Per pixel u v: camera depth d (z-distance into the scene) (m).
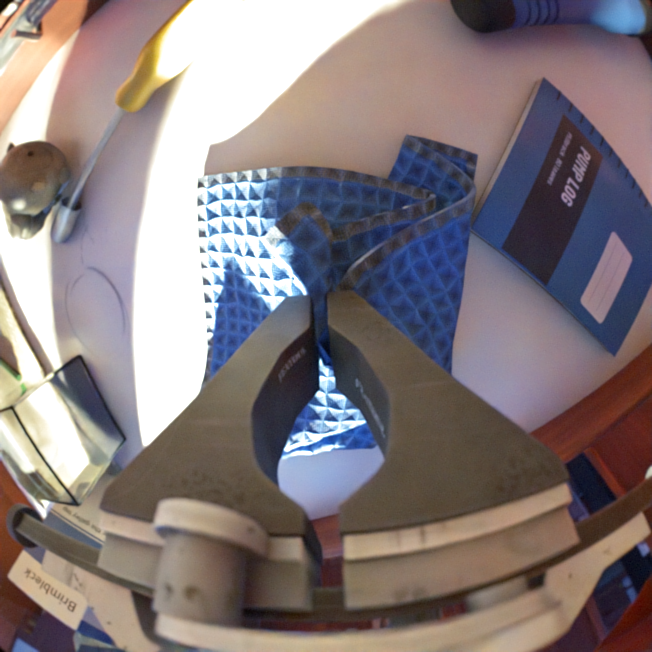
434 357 0.128
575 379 0.162
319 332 0.097
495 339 0.153
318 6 0.089
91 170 0.112
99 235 0.136
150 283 0.147
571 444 0.147
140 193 0.128
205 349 0.160
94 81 0.097
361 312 0.090
